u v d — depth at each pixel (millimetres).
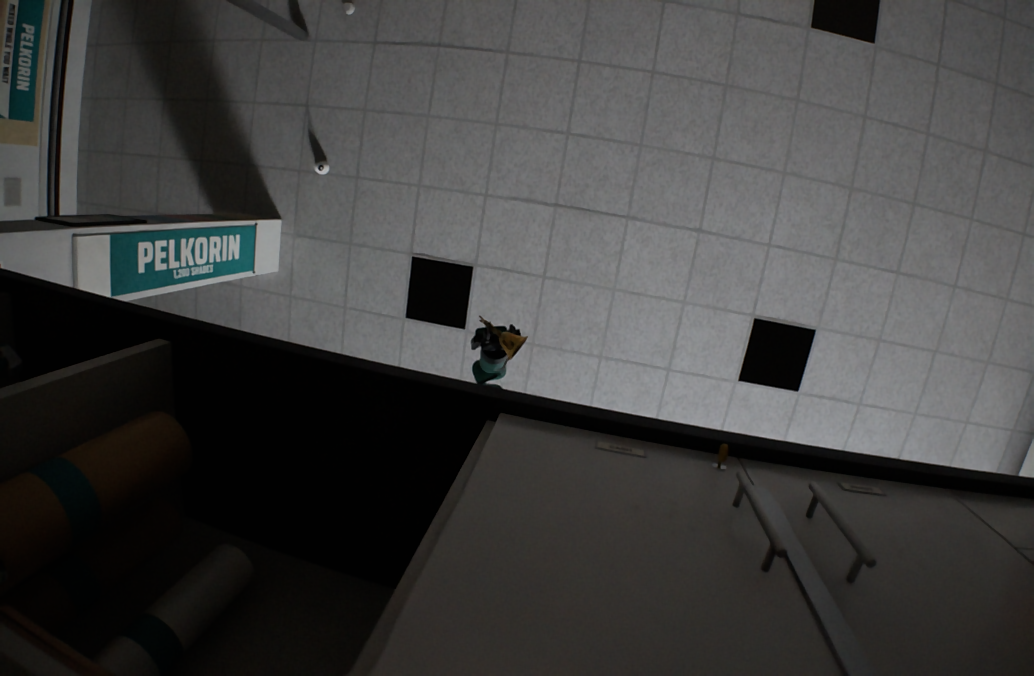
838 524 506
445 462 825
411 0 3767
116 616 664
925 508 628
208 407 883
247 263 3928
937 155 3394
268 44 4006
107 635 624
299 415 851
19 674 246
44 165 4142
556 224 3974
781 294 3816
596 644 359
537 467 631
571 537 496
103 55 4268
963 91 3251
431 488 840
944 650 357
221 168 4308
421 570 439
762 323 3879
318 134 4108
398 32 3836
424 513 853
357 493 866
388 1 3793
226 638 695
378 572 899
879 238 3604
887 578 465
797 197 3650
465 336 4272
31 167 4026
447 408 804
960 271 3537
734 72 3534
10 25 3396
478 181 3994
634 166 3795
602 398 4207
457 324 4258
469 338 4273
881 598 432
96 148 4491
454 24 3763
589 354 4145
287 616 774
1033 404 3621
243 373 853
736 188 3710
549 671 328
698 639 373
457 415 804
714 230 3800
